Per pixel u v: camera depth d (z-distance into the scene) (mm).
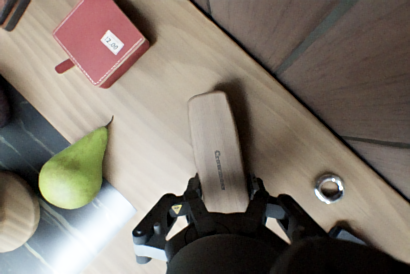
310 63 168
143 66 268
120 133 278
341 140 260
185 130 267
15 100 292
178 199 212
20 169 298
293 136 252
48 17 279
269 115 254
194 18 257
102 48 248
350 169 247
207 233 153
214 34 255
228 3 193
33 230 294
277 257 119
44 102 288
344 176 249
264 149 258
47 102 287
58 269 302
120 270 292
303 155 253
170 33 261
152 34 264
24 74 289
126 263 290
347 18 106
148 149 275
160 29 262
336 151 248
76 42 251
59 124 288
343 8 105
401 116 135
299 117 250
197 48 259
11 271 311
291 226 180
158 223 174
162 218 186
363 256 50
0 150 300
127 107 274
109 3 243
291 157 254
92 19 247
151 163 276
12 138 296
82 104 282
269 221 263
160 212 187
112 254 292
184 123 267
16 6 272
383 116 150
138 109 273
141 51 256
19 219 285
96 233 291
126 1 265
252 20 184
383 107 142
